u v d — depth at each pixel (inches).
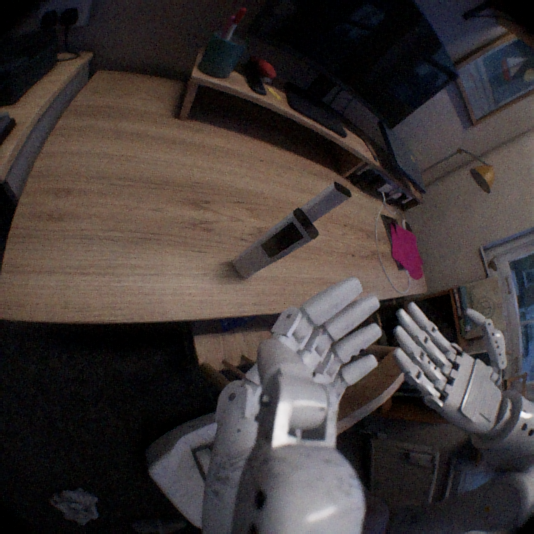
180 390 33.78
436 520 4.29
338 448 47.49
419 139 28.79
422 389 6.09
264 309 14.74
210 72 11.76
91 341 27.88
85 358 26.41
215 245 14.09
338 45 11.27
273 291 15.56
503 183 26.41
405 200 33.44
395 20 7.70
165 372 33.44
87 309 8.83
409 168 25.22
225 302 13.36
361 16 8.12
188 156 14.79
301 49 11.78
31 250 7.40
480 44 7.43
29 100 5.62
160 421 29.89
